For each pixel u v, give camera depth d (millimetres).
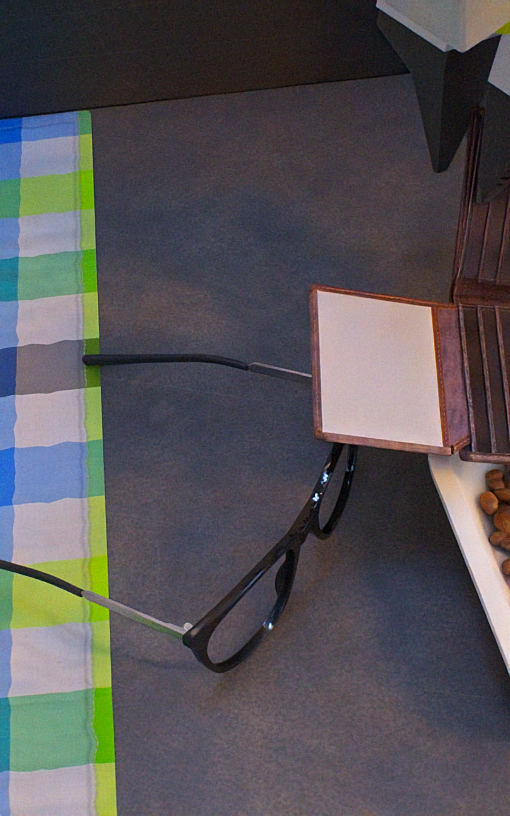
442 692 524
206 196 728
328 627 548
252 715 525
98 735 524
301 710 525
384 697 525
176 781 510
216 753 516
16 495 605
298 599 558
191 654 545
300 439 613
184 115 776
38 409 638
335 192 721
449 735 512
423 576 560
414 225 699
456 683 526
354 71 779
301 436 614
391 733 515
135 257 701
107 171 749
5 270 702
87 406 636
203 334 661
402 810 494
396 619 548
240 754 515
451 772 502
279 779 507
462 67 524
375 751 511
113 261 701
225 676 538
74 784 512
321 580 563
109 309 678
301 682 533
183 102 784
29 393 645
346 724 519
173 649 548
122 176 745
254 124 765
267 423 621
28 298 687
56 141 769
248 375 641
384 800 497
